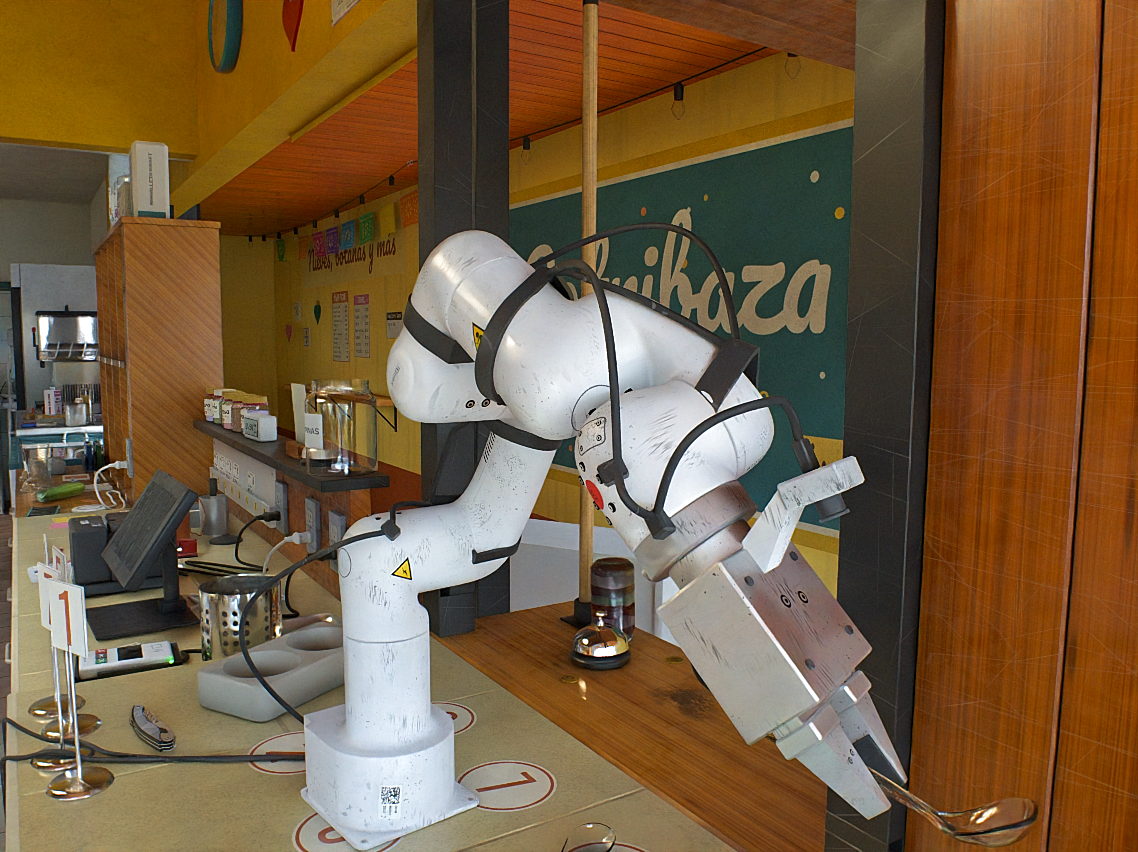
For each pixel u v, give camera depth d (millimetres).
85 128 3010
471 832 792
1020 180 544
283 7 2161
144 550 1452
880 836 641
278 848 762
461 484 1310
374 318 5700
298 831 788
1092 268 511
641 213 3269
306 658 1097
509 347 582
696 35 2509
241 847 762
